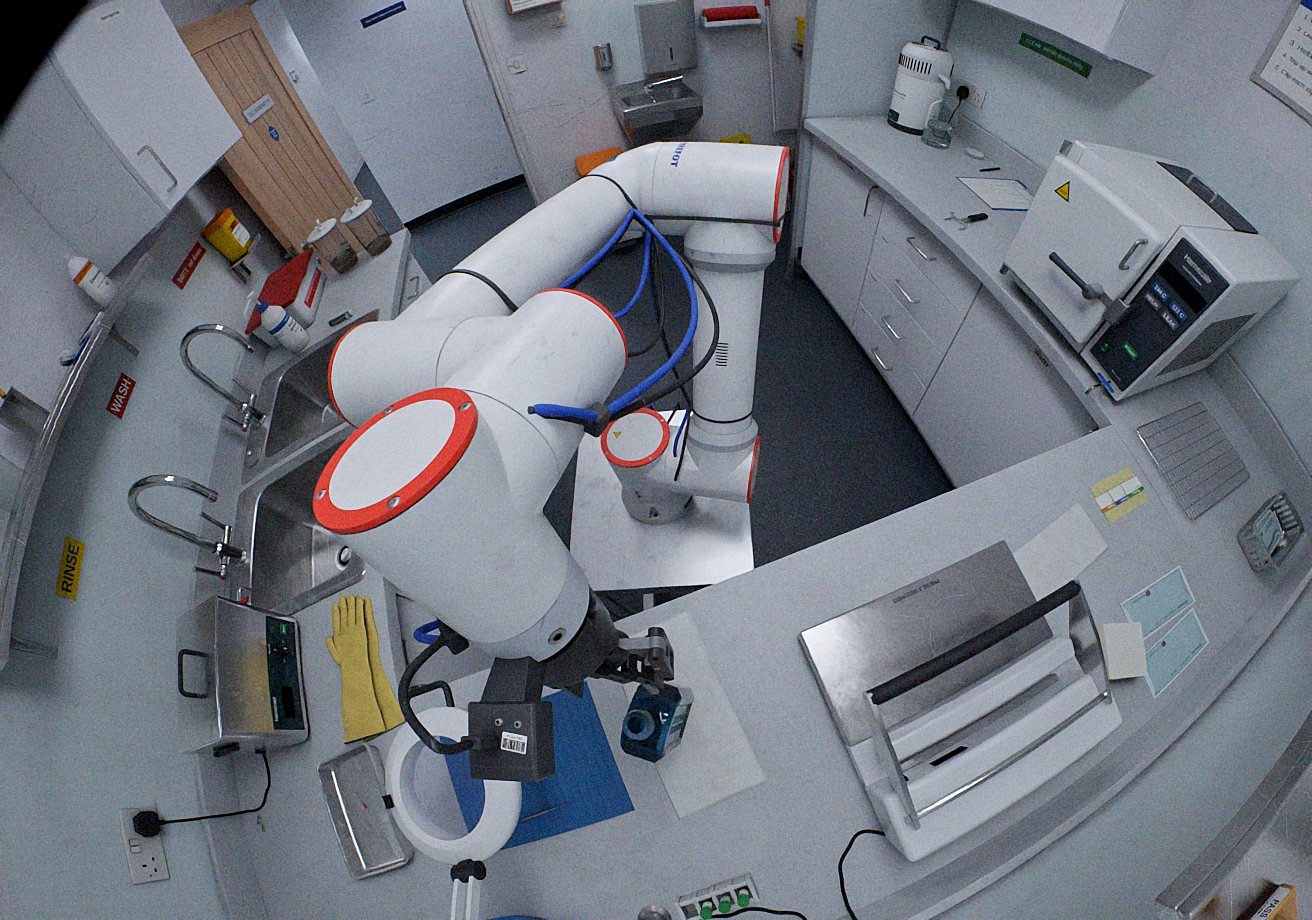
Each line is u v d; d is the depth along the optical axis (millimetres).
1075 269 750
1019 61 943
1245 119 470
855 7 965
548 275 309
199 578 638
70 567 312
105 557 402
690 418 685
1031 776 504
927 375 1567
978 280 1115
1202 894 141
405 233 1157
